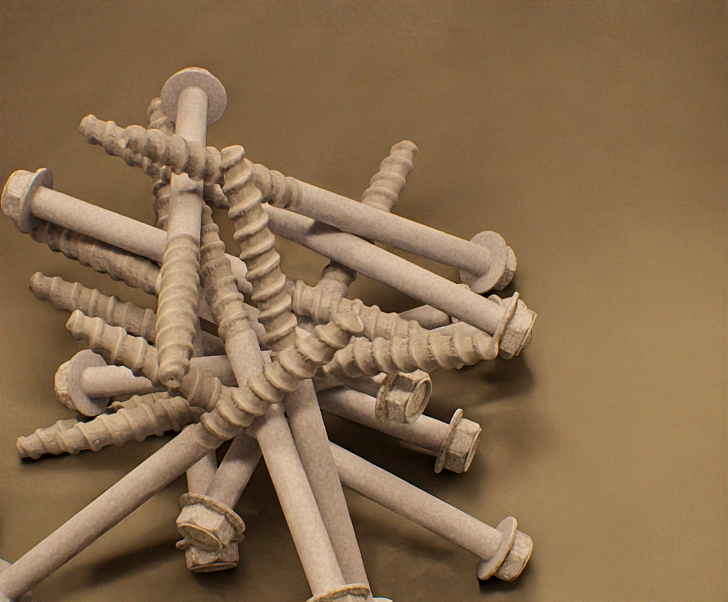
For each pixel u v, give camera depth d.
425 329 0.568
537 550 0.577
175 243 0.533
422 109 0.664
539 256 0.630
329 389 0.589
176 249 0.529
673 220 0.633
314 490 0.547
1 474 0.604
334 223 0.577
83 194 0.657
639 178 0.643
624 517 0.580
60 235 0.597
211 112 0.604
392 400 0.547
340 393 0.589
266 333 0.539
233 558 0.571
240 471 0.554
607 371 0.606
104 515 0.553
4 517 0.596
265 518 0.589
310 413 0.542
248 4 0.694
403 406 0.546
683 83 0.662
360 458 0.559
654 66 0.666
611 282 0.623
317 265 0.635
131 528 0.591
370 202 0.598
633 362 0.607
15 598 0.569
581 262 0.628
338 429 0.603
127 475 0.551
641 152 0.648
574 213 0.638
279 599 0.575
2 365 0.624
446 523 0.560
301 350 0.524
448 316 0.605
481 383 0.608
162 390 0.580
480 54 0.675
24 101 0.679
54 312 0.633
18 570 0.565
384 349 0.538
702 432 0.593
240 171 0.527
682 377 0.603
